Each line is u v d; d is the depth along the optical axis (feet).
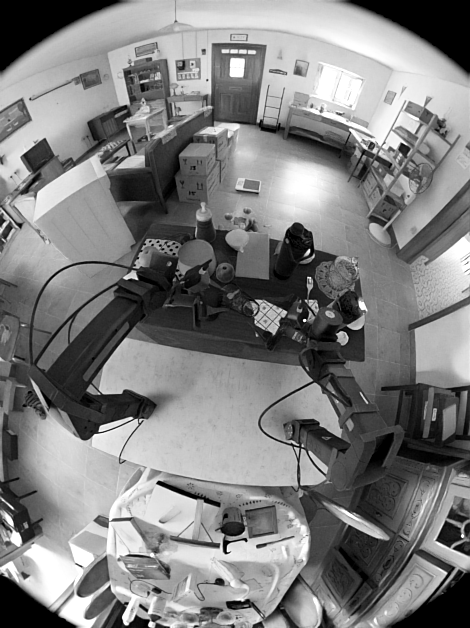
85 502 3.158
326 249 6.182
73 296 5.160
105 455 3.813
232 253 2.530
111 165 6.871
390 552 1.344
